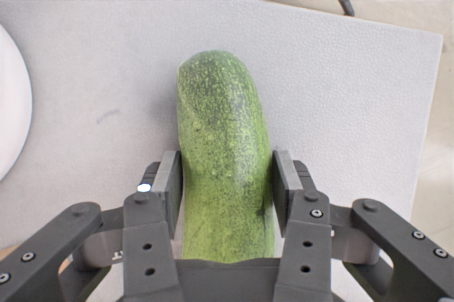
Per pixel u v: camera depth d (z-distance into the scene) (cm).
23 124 16.6
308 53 17.7
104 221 11.3
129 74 17.5
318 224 9.6
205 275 8.7
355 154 17.8
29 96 16.9
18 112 16.2
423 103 17.9
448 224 103.7
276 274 8.7
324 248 8.7
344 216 11.6
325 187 17.9
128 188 17.6
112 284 17.7
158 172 13.5
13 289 8.1
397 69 17.8
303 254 8.5
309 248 8.7
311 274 7.9
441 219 103.6
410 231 10.1
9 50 16.2
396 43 17.7
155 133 17.6
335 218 11.5
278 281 7.7
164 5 17.4
